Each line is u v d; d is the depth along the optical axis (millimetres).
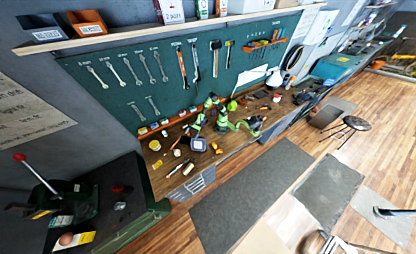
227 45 1025
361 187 1594
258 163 1894
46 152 834
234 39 1051
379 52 3168
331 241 1099
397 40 3534
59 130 791
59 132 799
